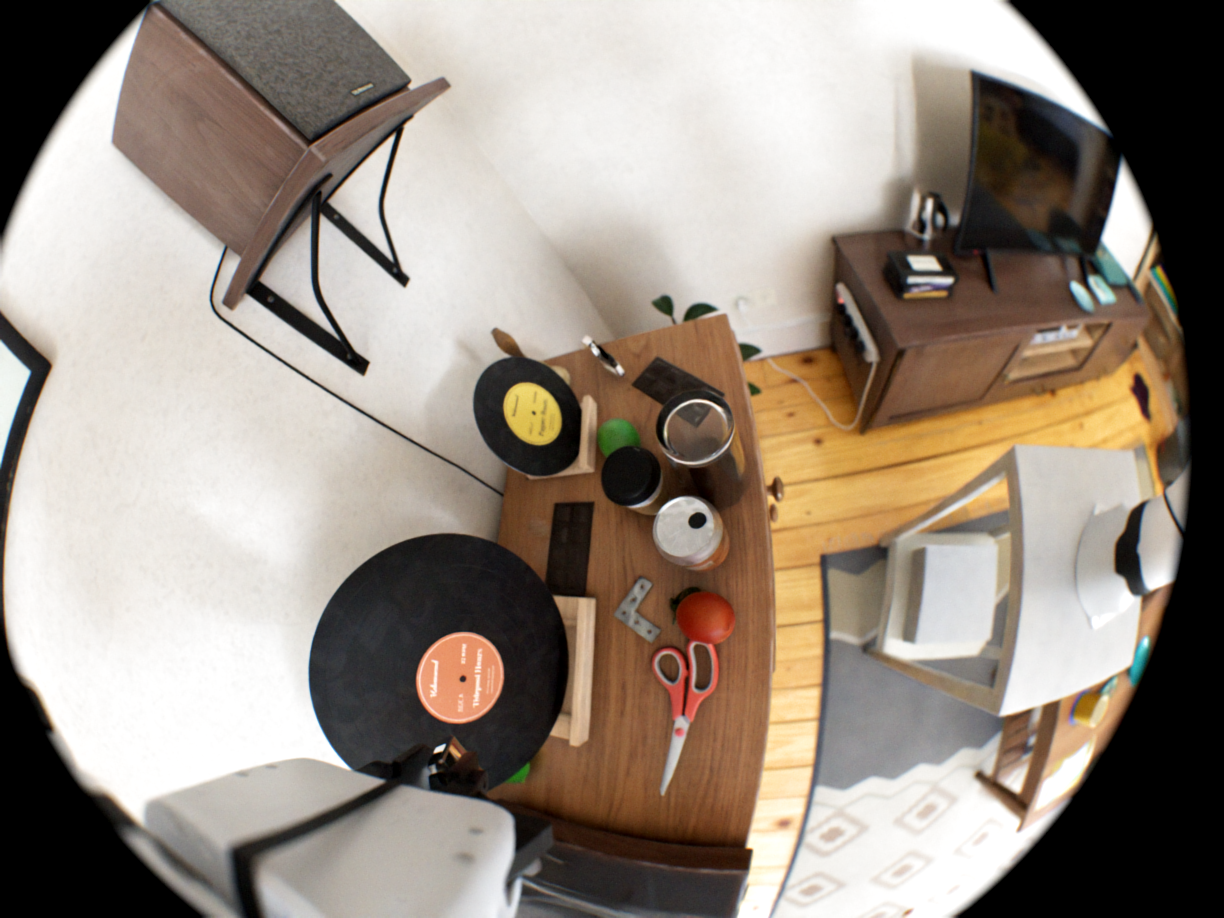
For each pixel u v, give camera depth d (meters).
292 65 0.090
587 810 0.283
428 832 0.051
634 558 0.425
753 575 0.350
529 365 0.499
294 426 0.296
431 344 0.501
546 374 0.513
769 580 0.339
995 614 0.485
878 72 0.294
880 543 0.819
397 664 0.244
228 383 0.228
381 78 0.163
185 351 0.182
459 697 0.272
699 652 0.338
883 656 0.570
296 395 0.301
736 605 0.344
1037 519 0.179
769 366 1.295
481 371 0.603
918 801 0.304
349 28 0.112
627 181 0.759
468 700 0.277
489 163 0.701
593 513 0.478
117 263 0.091
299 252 0.299
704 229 0.866
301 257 0.302
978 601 0.439
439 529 0.462
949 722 0.416
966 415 0.791
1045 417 0.540
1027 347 0.404
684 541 0.294
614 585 0.421
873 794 0.431
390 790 0.070
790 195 0.707
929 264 0.511
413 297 0.473
